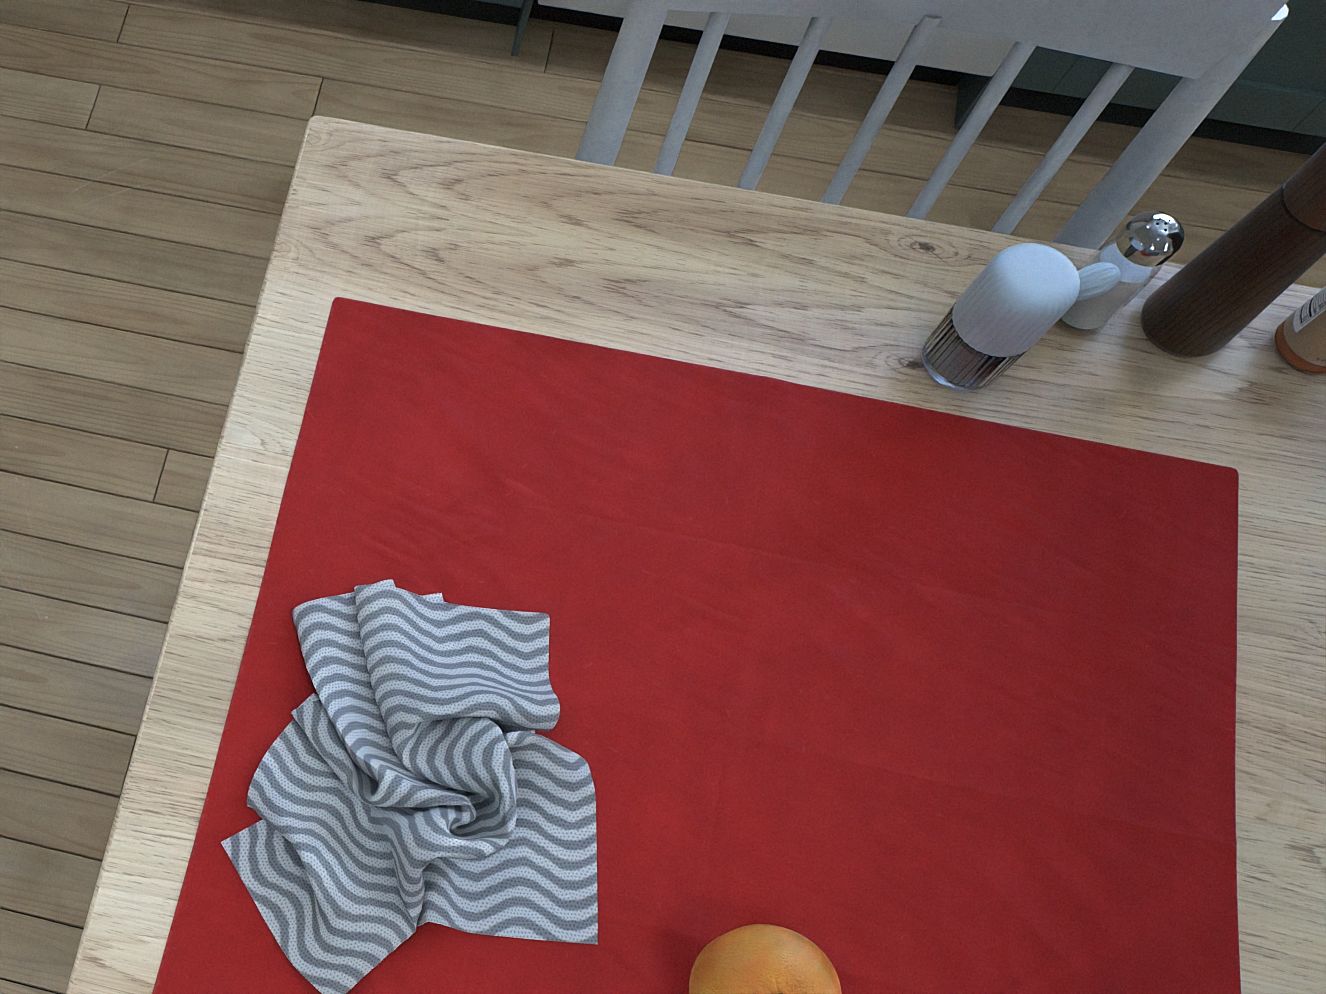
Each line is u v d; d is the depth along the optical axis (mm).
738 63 1912
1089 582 842
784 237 934
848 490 869
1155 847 788
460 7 1942
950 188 1830
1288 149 1820
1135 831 791
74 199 1884
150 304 1823
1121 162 968
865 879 789
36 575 1701
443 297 930
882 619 840
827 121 1874
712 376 900
